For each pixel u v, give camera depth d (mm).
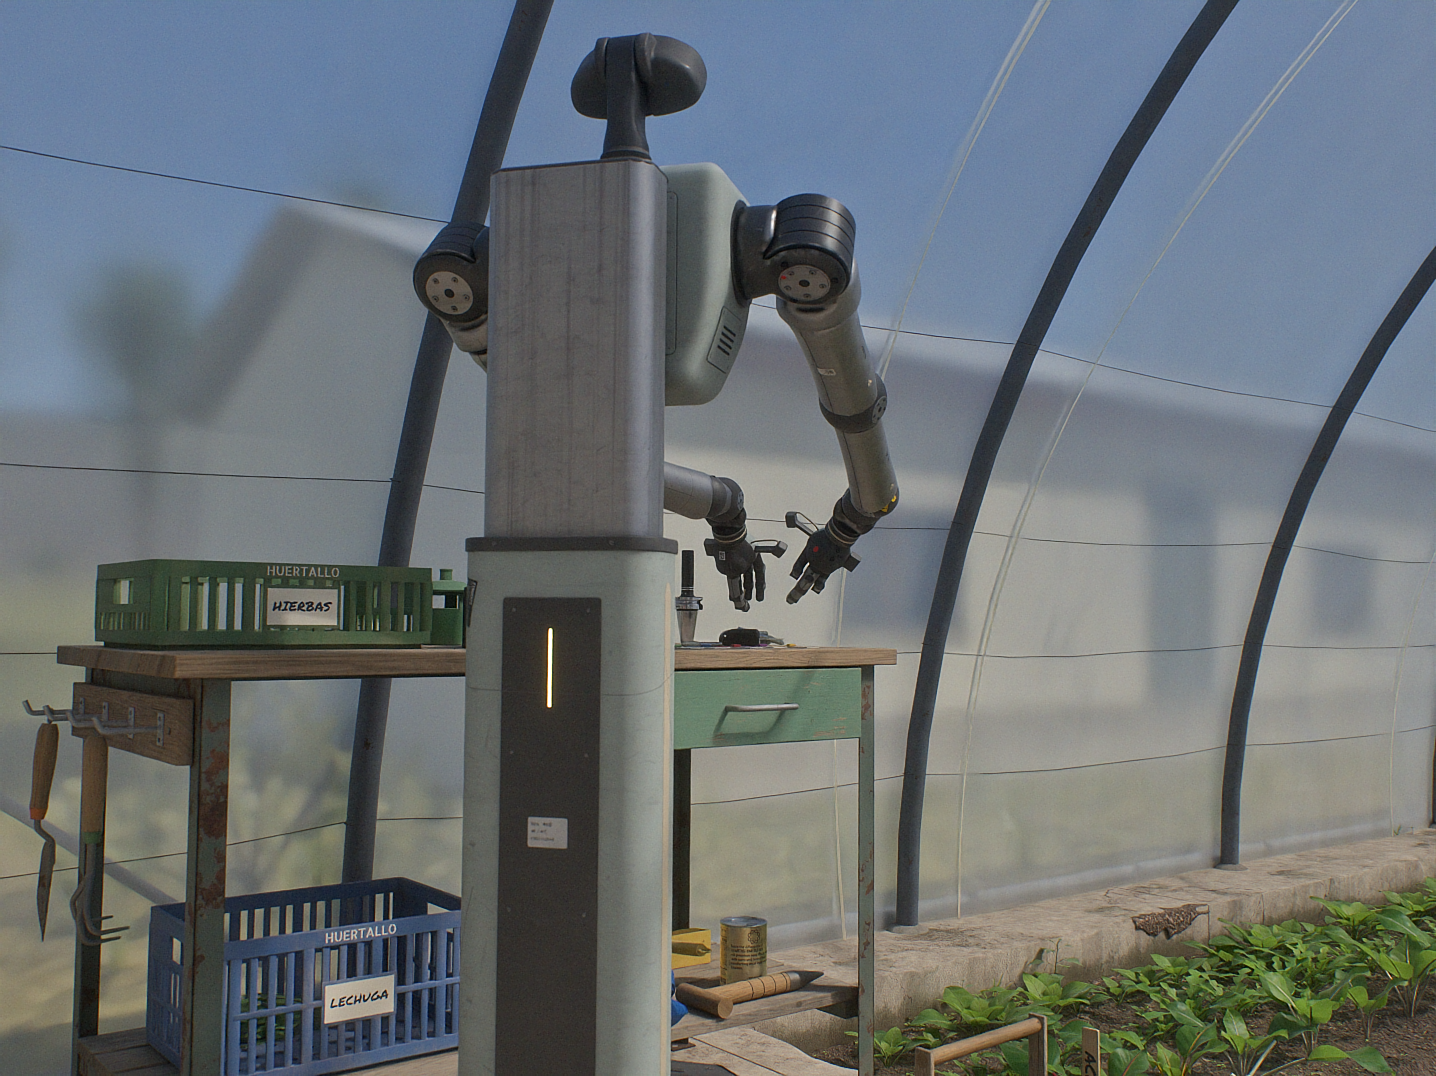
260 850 2613
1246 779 4781
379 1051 1884
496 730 1497
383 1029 2041
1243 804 4775
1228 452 4215
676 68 1732
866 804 2306
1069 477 3793
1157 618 4295
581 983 1451
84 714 1976
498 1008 1475
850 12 2643
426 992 1934
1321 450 4460
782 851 3437
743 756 3334
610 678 1465
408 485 2585
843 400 1913
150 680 1807
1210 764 4637
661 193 1553
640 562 1471
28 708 1938
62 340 2187
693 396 1682
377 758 2686
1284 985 3017
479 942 1487
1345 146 3650
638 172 1514
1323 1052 2693
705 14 2501
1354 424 4573
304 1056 1819
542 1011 1461
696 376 1632
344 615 2223
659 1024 1472
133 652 1733
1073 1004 3369
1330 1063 2940
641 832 1456
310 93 2225
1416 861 4870
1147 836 4416
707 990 2179
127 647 1889
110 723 1761
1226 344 3930
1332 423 4433
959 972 3369
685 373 1610
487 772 1497
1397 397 4636
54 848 1945
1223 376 4007
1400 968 3276
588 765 1464
